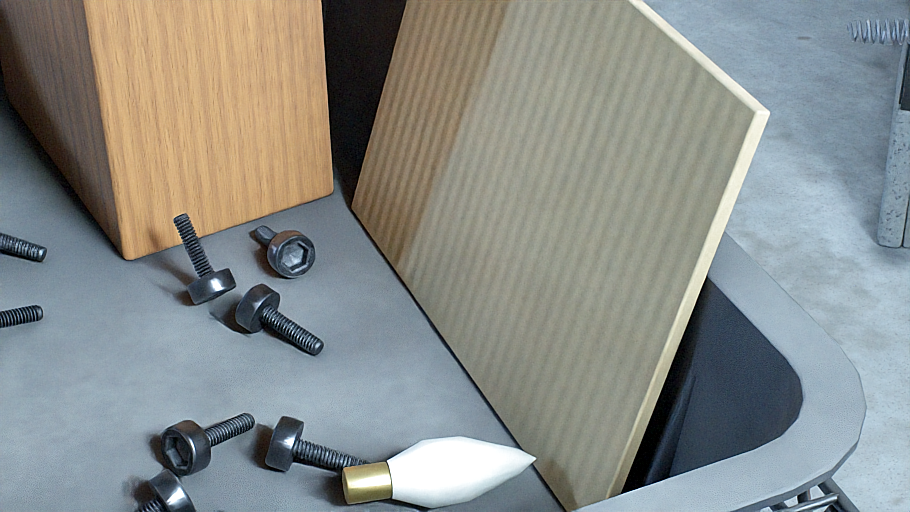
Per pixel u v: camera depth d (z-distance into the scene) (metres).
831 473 0.421
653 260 0.497
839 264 2.089
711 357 0.485
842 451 0.425
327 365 0.600
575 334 0.533
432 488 0.530
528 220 0.558
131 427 0.575
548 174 0.547
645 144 0.501
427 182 0.618
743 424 0.473
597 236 0.523
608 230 0.517
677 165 0.487
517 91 0.564
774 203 2.195
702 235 0.477
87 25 0.590
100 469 0.559
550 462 0.546
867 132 2.328
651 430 0.516
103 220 0.658
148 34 0.602
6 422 0.578
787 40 2.534
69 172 0.683
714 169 0.472
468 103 0.592
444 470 0.530
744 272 0.483
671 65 0.490
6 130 0.727
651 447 0.516
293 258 0.640
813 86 2.427
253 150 0.651
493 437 0.569
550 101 0.546
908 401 1.885
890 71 2.457
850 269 2.080
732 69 2.468
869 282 2.059
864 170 2.253
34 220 0.673
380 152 0.651
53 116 0.677
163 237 0.651
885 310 2.015
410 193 0.630
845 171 2.252
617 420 0.513
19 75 0.708
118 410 0.582
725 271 0.484
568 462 0.537
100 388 0.591
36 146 0.717
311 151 0.666
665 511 0.408
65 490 0.551
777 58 2.492
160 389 0.591
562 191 0.540
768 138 2.319
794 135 2.324
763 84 2.433
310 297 0.631
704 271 0.482
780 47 2.517
